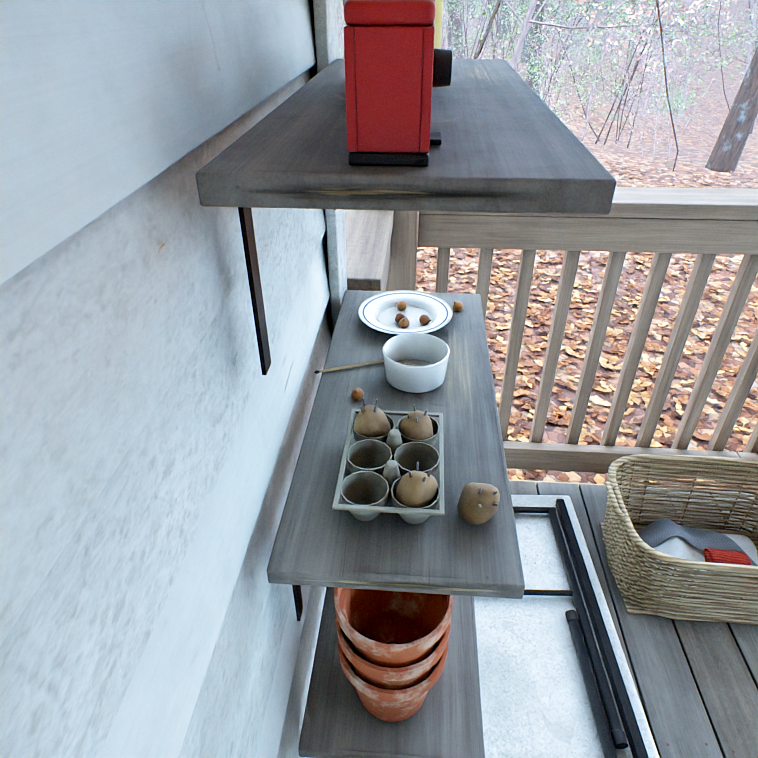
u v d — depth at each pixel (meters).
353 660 0.677
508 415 1.857
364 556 0.551
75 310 0.270
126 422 0.308
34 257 0.228
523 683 1.391
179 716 0.400
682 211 1.410
